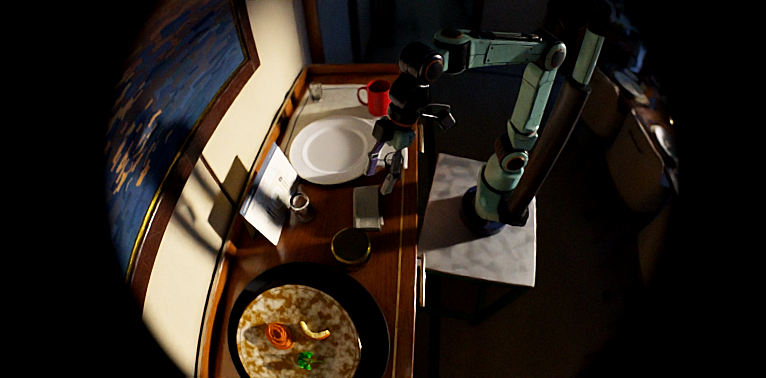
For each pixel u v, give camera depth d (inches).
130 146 11.22
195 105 17.86
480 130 85.88
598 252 56.87
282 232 26.01
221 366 16.65
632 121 43.42
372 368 17.92
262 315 19.71
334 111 37.67
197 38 16.43
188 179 18.45
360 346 18.45
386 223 26.71
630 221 61.41
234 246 24.13
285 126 36.03
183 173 16.36
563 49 15.81
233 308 19.85
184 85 16.11
